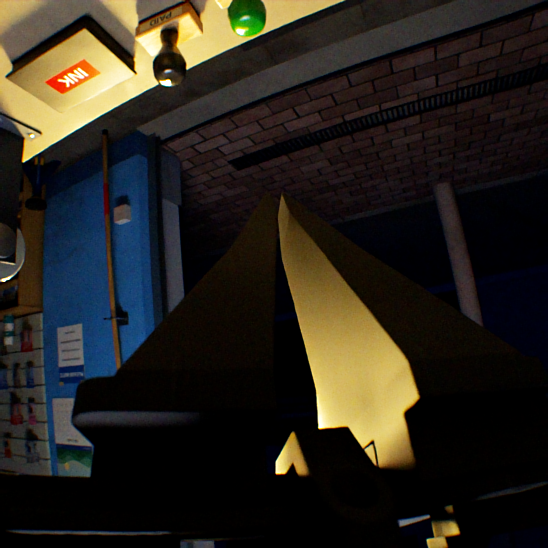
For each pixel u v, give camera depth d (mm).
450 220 2929
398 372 58
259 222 97
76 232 1970
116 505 61
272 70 1585
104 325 1779
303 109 1895
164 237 1933
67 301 1924
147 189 1872
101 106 383
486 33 1430
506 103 1938
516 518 68
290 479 67
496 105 1955
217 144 2129
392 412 60
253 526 51
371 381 68
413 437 54
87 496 61
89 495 61
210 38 317
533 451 53
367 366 69
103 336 1772
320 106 1883
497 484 51
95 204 1934
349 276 76
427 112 1994
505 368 56
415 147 2388
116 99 377
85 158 2039
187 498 59
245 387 51
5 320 1986
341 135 2183
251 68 1559
